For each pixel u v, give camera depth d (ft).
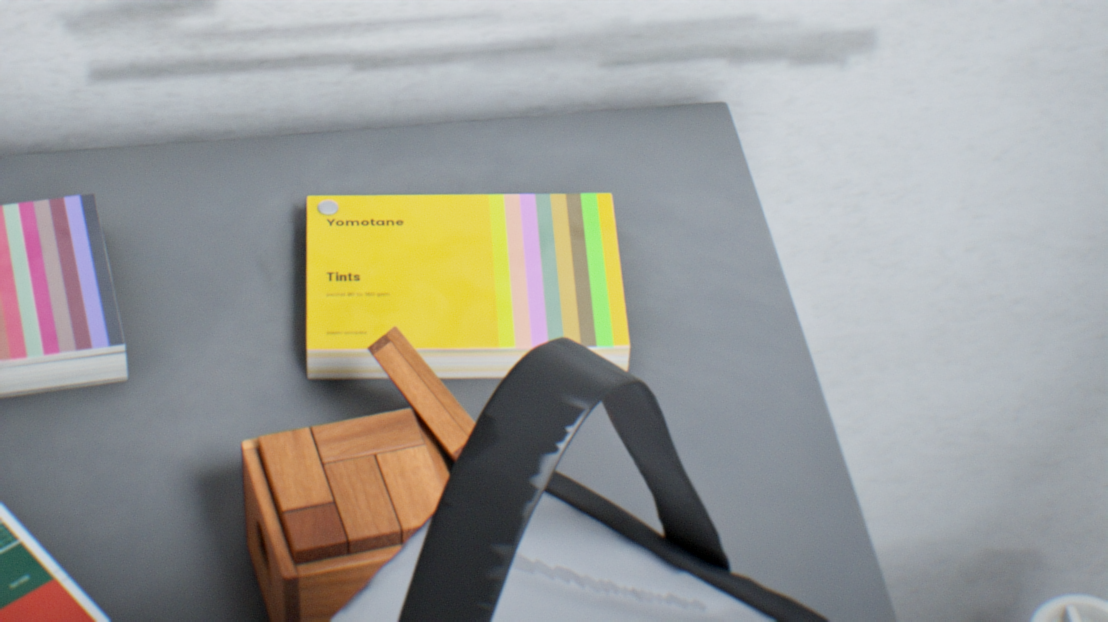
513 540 2.338
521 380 2.374
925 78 4.827
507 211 4.373
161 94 4.608
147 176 4.517
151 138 4.665
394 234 4.326
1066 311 5.265
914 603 5.780
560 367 2.389
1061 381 5.394
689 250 4.404
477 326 4.170
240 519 3.942
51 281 4.207
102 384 4.146
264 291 4.313
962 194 5.021
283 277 4.339
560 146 4.597
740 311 4.297
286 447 3.731
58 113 4.603
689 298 4.318
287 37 4.569
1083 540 5.734
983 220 5.072
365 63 4.627
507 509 2.340
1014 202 5.055
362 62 4.625
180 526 3.928
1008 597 5.820
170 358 4.193
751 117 4.826
